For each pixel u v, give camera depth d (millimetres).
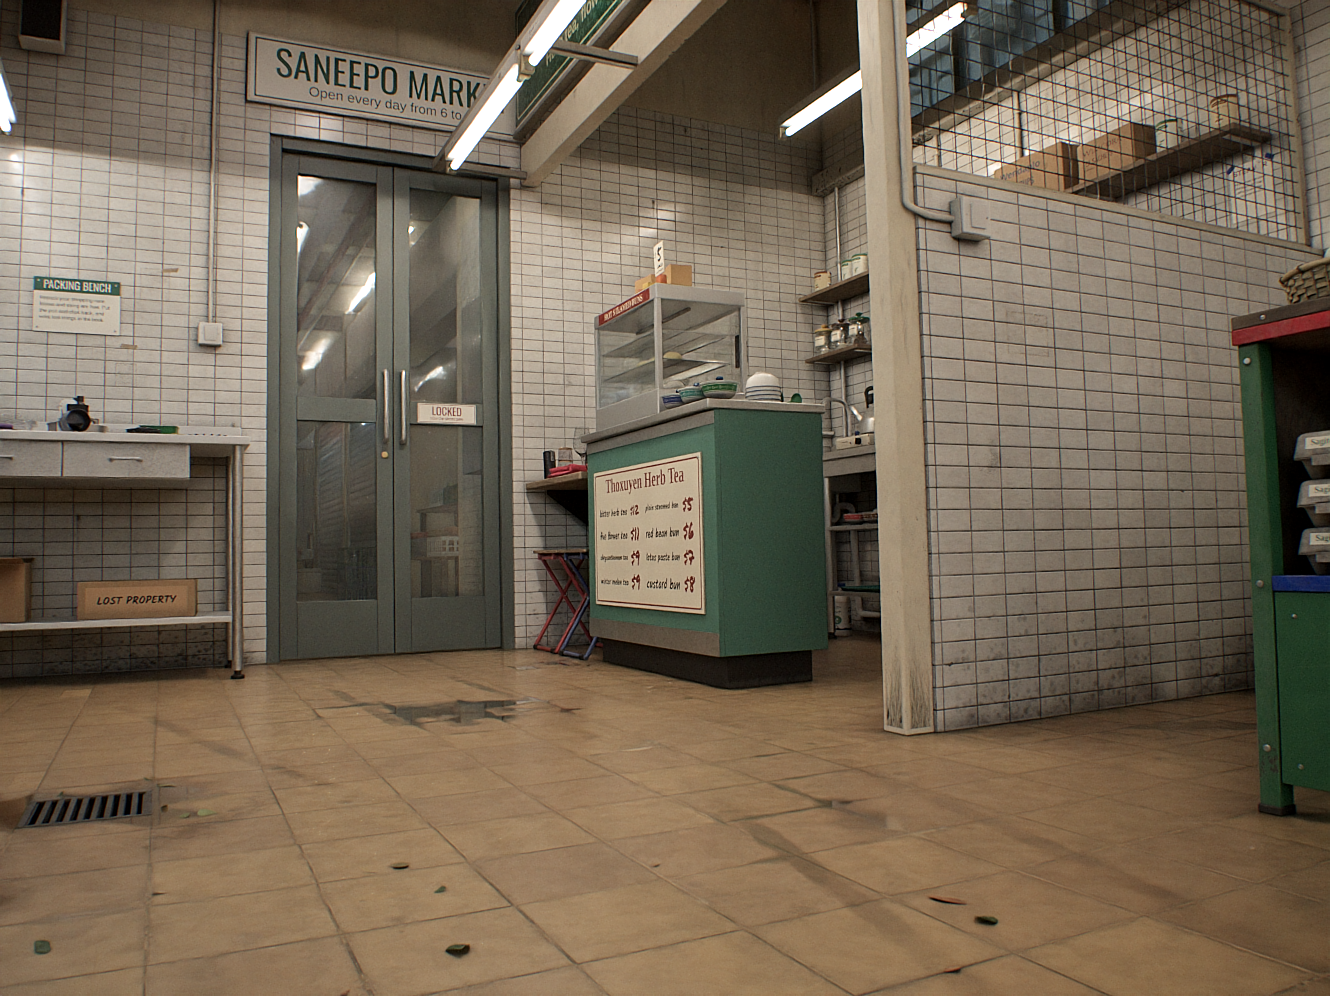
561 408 4699
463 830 1539
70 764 2068
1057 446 2484
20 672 3677
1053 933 1069
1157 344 2677
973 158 4426
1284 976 934
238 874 1331
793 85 5404
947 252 2365
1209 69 3398
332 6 4341
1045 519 2450
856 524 4659
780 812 1609
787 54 5400
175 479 3528
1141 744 2058
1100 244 2602
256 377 4115
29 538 3719
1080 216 2576
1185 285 2746
